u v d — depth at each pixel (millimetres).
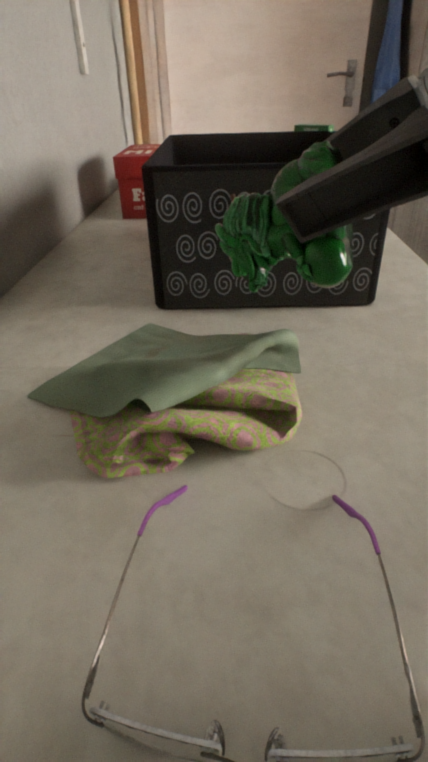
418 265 683
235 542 280
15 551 277
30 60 710
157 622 239
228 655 224
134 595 252
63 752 193
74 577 262
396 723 199
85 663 222
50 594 253
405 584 254
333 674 216
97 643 230
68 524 294
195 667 220
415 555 269
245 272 290
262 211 273
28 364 464
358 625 235
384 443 352
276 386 372
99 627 237
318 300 558
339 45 2060
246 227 282
